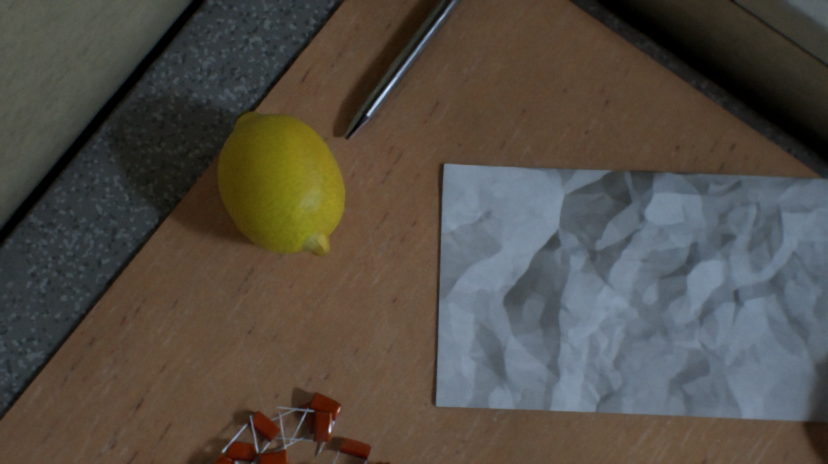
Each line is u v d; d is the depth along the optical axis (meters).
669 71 1.188
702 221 1.161
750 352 1.140
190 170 1.176
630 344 1.141
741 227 1.160
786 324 1.144
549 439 1.128
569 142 1.176
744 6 1.125
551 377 1.136
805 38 1.110
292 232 1.112
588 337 1.143
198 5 1.226
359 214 1.165
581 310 1.147
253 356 1.142
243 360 1.142
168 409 1.134
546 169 1.170
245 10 1.204
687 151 1.174
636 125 1.179
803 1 1.094
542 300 1.149
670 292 1.150
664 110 1.181
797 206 1.163
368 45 1.194
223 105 1.187
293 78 1.189
